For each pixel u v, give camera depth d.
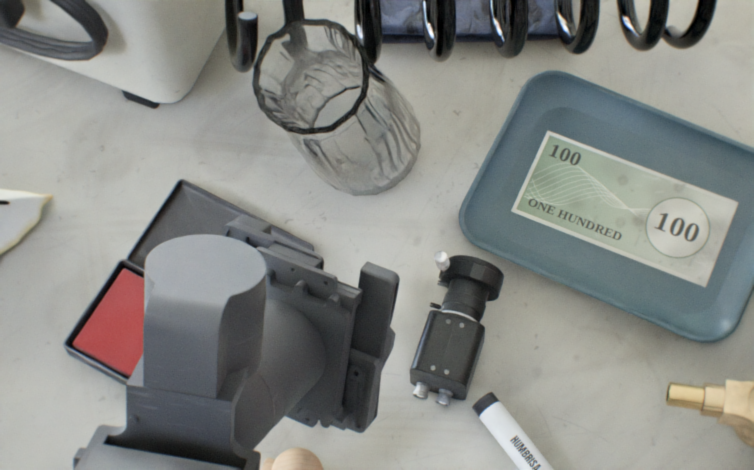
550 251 1.000
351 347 0.811
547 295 0.991
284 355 0.759
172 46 0.971
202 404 0.678
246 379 0.702
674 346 0.974
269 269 0.788
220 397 0.677
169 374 0.674
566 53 1.067
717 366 0.967
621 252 0.997
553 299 0.990
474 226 1.004
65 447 0.957
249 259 0.700
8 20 0.948
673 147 1.029
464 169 1.031
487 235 1.002
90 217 1.024
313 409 0.811
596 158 1.027
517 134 1.033
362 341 0.806
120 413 0.965
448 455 0.948
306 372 0.772
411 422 0.957
